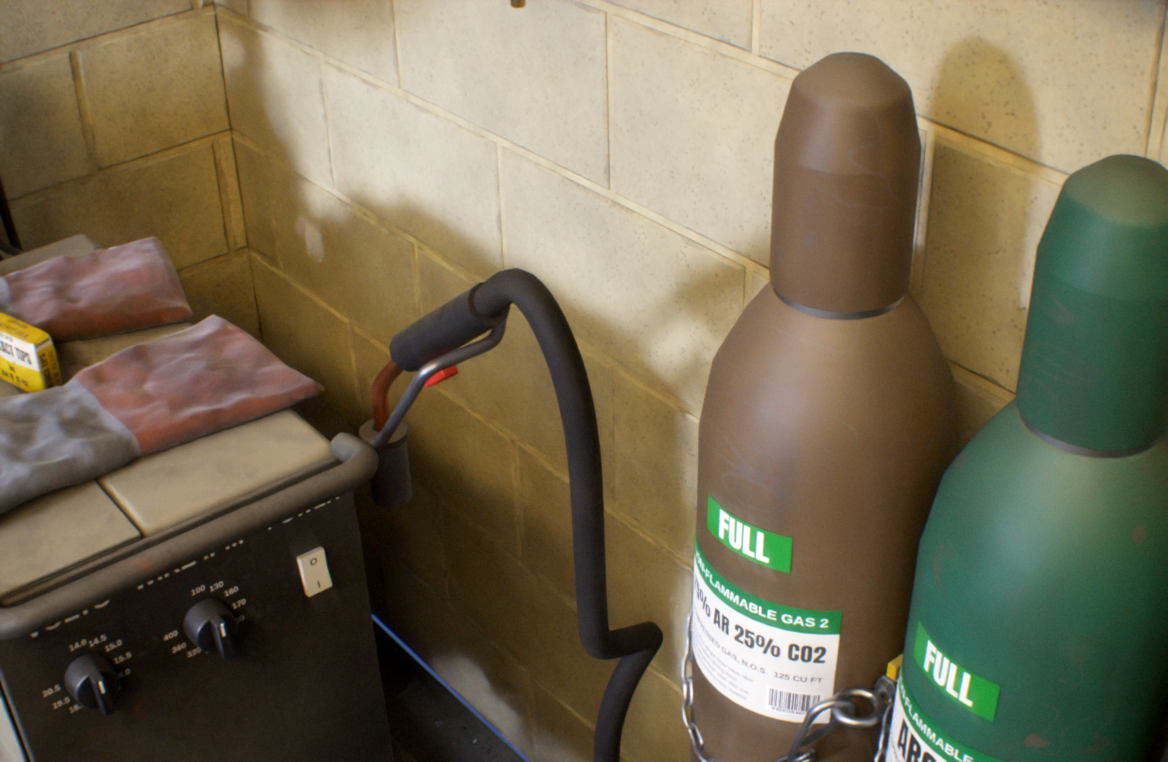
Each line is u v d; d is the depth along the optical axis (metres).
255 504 1.033
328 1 1.627
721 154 1.199
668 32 1.199
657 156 1.266
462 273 1.618
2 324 1.194
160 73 1.865
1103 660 0.814
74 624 1.029
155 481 1.094
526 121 1.405
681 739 1.607
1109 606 0.798
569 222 1.410
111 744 1.097
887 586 0.995
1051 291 0.764
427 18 1.477
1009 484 0.817
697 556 1.071
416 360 1.106
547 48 1.333
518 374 1.594
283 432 1.145
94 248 1.428
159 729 1.121
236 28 1.848
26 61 1.744
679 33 1.189
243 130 1.941
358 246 1.789
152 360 1.204
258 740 1.195
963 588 0.842
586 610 1.100
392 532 2.032
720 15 1.137
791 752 1.050
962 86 0.972
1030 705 0.841
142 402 1.147
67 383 1.175
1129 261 0.728
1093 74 0.883
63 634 1.026
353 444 1.103
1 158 1.774
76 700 1.035
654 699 1.622
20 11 1.707
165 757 1.137
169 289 1.316
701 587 1.070
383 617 2.181
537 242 1.468
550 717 1.853
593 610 1.100
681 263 1.295
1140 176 0.731
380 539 2.087
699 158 1.223
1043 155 0.939
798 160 0.881
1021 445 0.817
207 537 1.008
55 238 1.870
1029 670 0.828
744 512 0.983
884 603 1.003
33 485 1.057
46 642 1.019
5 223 1.592
